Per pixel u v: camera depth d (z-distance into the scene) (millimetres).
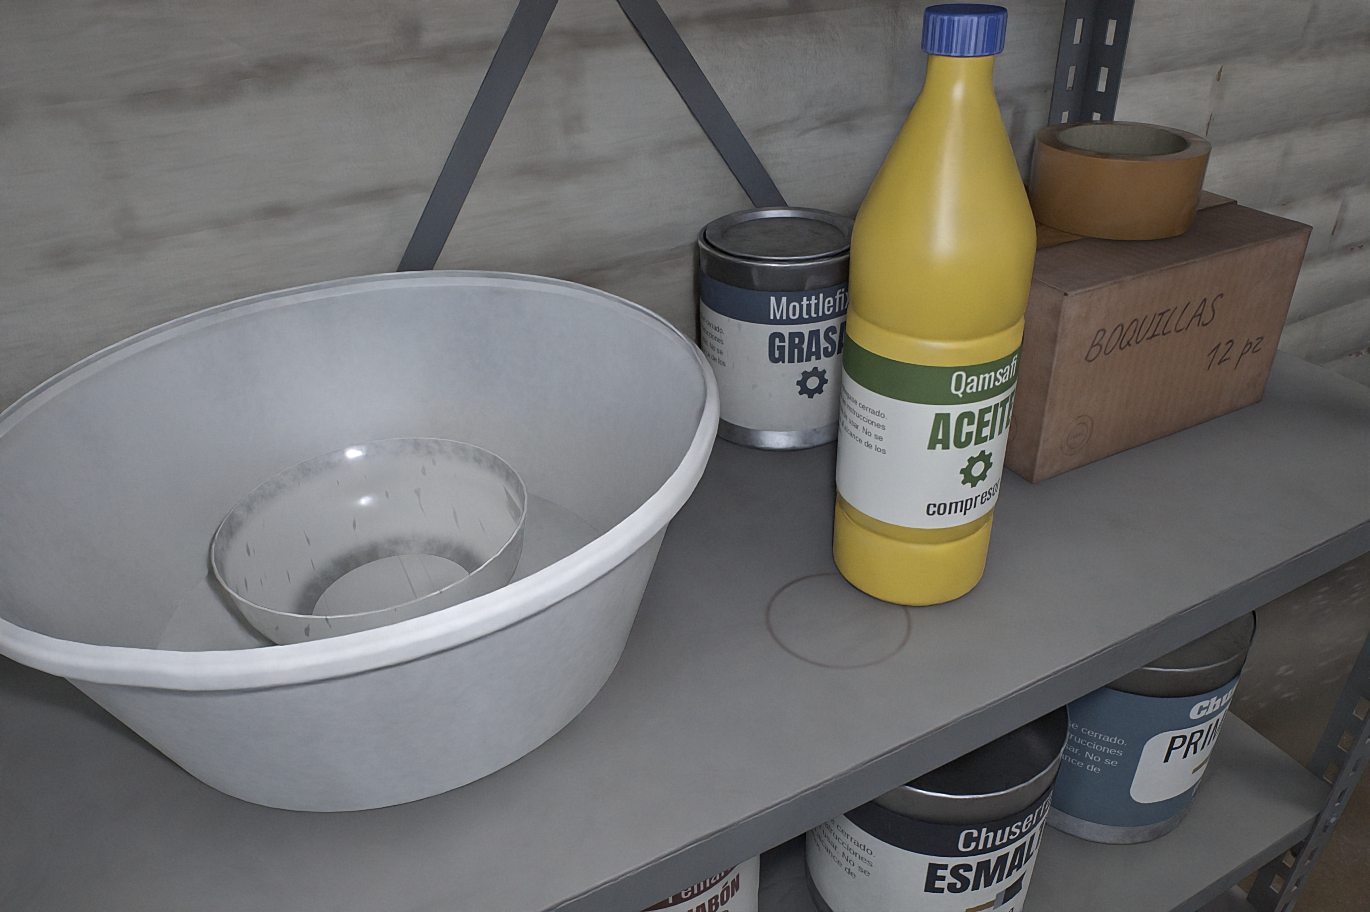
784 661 476
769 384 617
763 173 739
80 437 482
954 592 501
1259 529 552
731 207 765
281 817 406
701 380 472
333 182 620
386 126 619
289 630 422
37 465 454
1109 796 740
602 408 551
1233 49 945
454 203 643
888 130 803
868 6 744
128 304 597
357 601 506
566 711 430
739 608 511
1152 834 765
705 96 688
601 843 391
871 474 473
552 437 580
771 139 758
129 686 308
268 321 562
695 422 442
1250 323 624
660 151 721
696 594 522
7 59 511
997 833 607
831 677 466
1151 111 929
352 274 653
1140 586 514
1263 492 583
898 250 413
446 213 644
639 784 416
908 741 431
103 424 496
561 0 632
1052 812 777
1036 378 567
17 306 569
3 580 390
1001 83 830
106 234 575
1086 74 837
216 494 547
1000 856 623
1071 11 798
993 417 450
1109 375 583
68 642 308
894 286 420
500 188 677
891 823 614
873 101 781
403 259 645
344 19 579
